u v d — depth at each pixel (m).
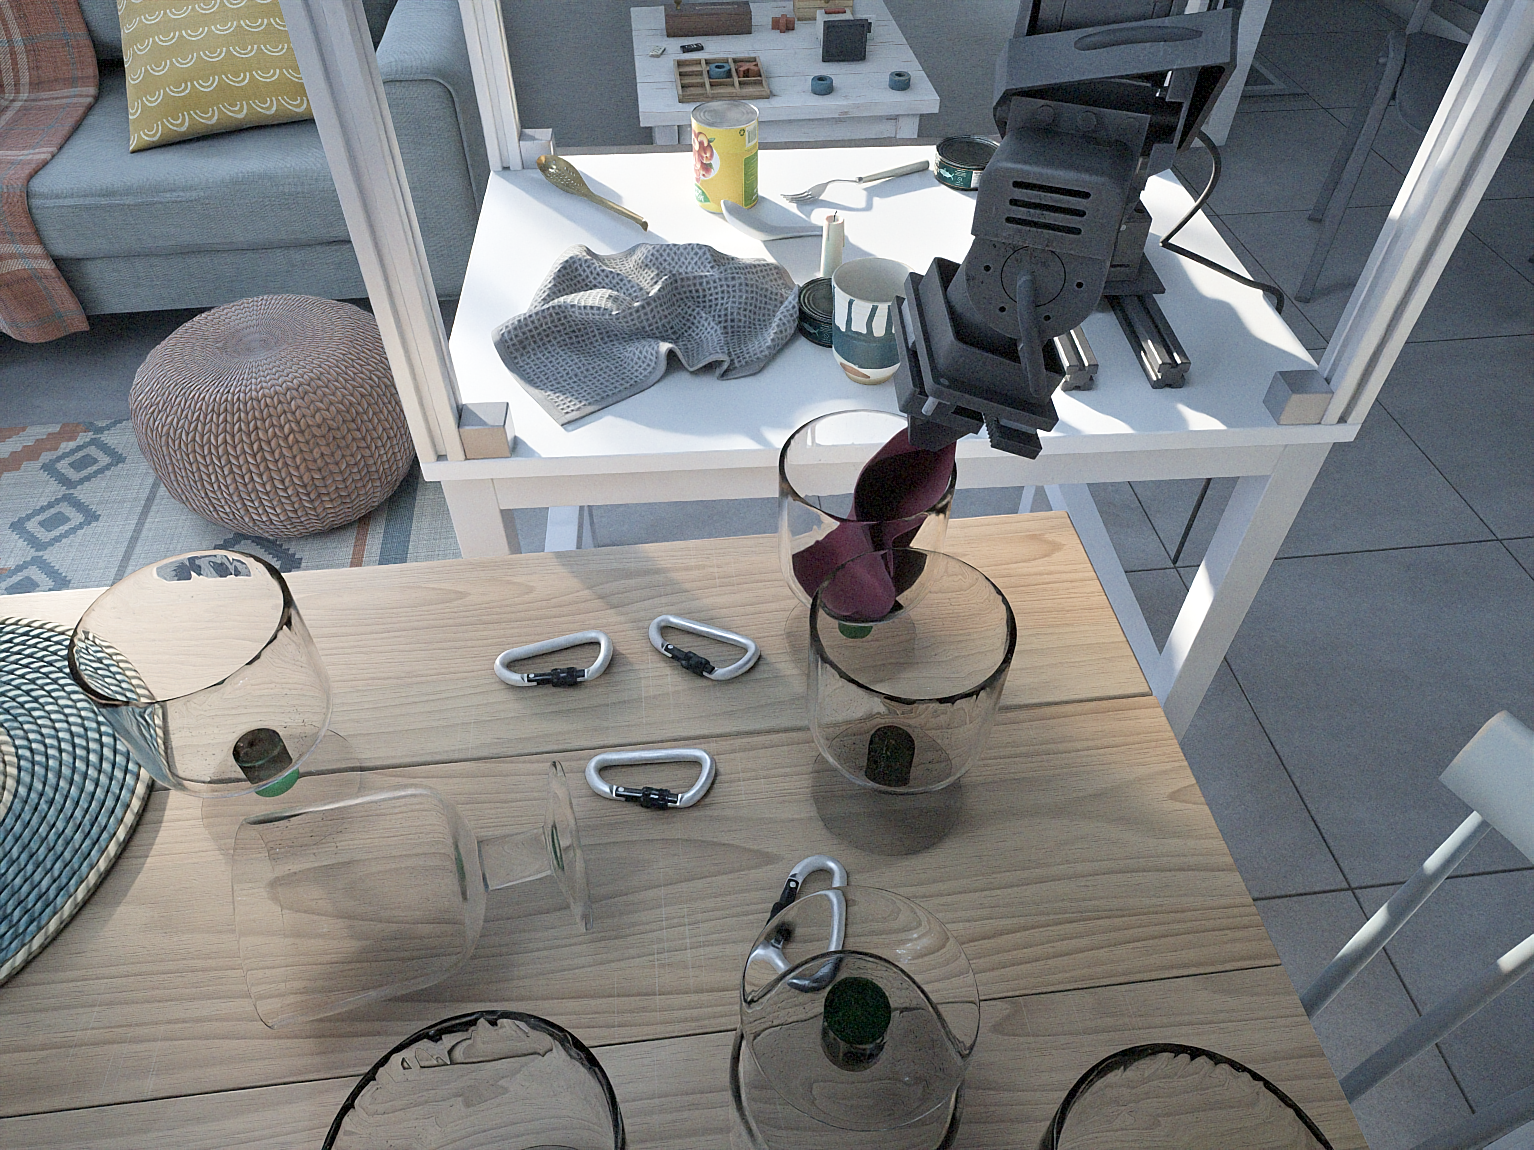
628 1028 0.531
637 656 0.700
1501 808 0.615
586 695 0.677
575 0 2.506
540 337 1.011
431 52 1.805
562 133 2.730
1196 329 1.056
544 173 1.269
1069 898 0.580
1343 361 0.909
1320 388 0.927
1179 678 1.231
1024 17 0.421
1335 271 2.486
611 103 2.690
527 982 0.547
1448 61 2.139
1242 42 2.756
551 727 0.660
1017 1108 0.505
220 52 1.914
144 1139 0.495
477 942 0.562
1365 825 1.455
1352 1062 1.236
